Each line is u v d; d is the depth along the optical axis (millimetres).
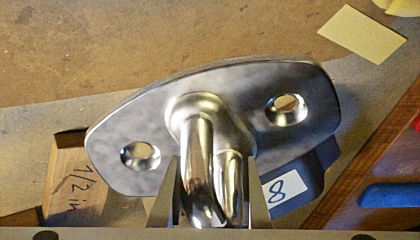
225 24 447
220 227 261
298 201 544
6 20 396
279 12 453
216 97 292
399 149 572
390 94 551
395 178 601
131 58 443
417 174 606
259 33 461
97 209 520
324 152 543
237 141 300
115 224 563
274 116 302
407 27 501
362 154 588
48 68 429
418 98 542
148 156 317
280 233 193
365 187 597
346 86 528
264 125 303
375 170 583
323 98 295
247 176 271
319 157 541
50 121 462
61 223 541
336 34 483
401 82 544
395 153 574
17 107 445
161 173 318
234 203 281
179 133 297
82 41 422
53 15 403
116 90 459
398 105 558
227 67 285
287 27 465
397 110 558
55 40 416
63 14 404
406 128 553
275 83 290
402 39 507
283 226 643
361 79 527
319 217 629
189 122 288
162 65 455
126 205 550
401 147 570
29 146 472
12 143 466
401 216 651
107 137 305
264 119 301
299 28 469
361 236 189
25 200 510
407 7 460
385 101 555
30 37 409
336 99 295
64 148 464
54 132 470
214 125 294
